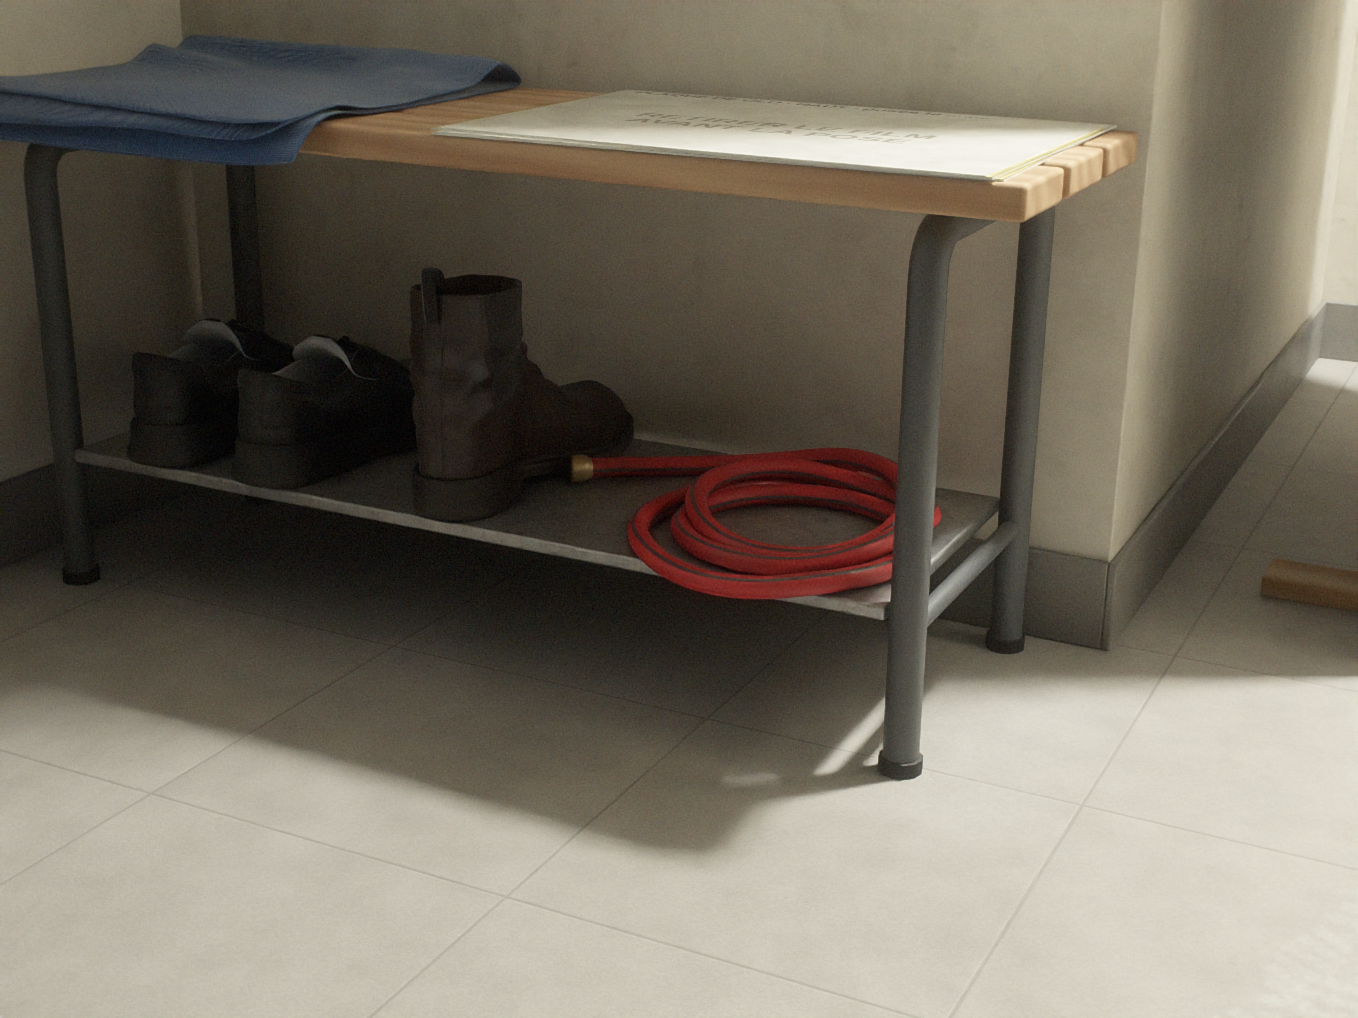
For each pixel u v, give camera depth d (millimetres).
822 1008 1081
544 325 1756
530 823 1285
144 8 1800
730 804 1314
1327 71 2241
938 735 1424
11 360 1718
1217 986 1108
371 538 1824
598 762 1374
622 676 1520
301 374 1629
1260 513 1929
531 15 1667
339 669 1527
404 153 1387
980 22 1483
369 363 1628
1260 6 1776
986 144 1321
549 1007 1079
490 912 1175
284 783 1337
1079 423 1542
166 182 1865
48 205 1586
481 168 1361
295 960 1122
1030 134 1374
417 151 1382
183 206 1892
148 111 1455
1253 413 2097
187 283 1916
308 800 1313
